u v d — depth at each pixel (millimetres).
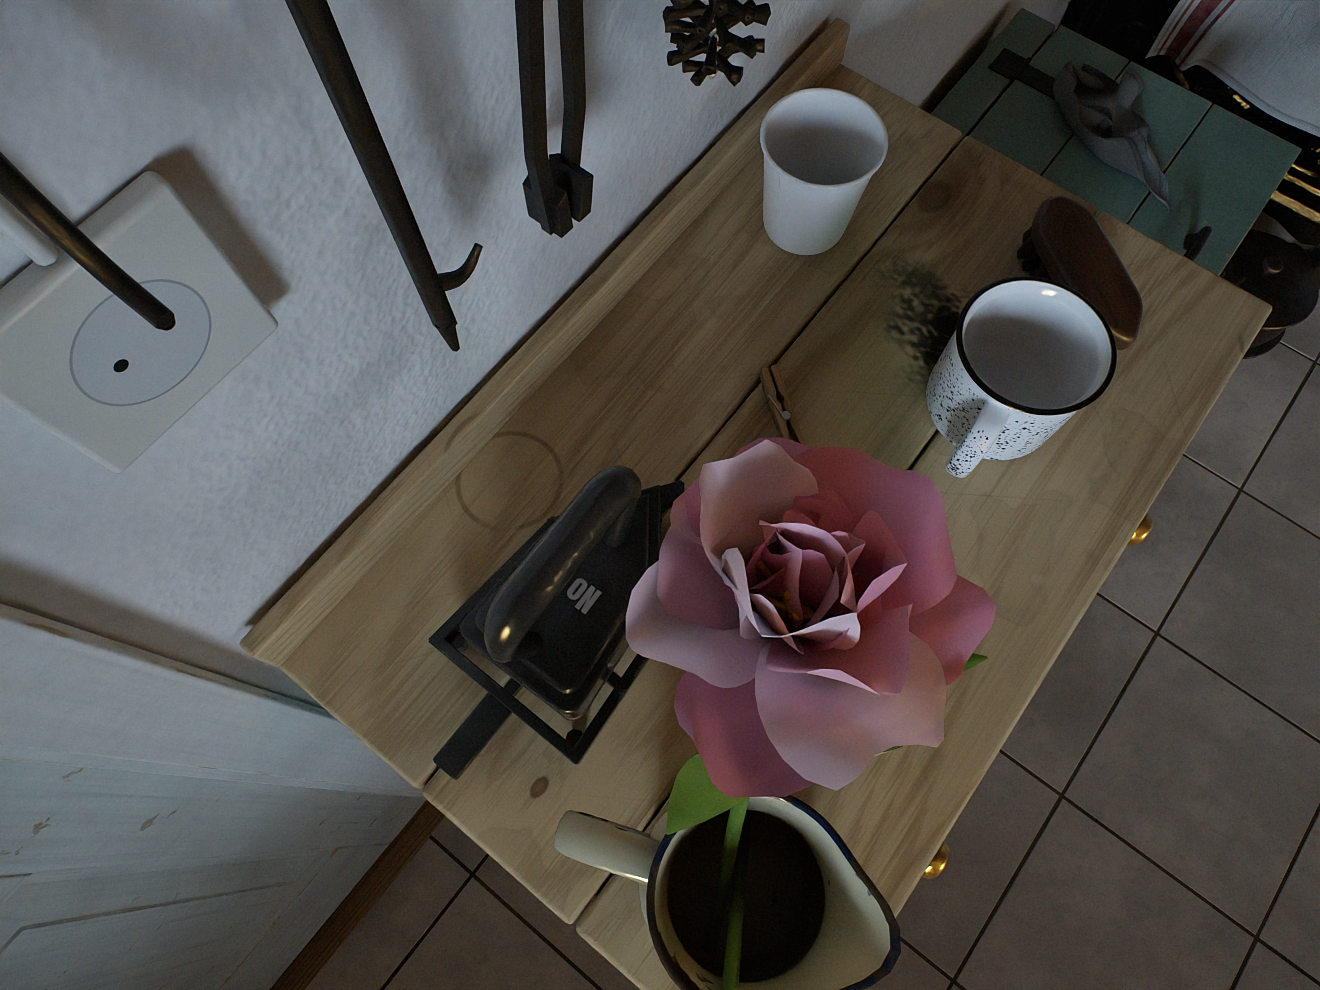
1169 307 593
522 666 452
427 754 489
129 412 308
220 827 704
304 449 432
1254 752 1261
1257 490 1404
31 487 311
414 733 493
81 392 287
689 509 218
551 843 473
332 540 509
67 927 600
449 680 504
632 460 552
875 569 201
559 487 546
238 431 384
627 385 571
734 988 316
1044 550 532
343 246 367
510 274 493
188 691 451
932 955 1169
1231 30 1219
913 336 584
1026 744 1265
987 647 511
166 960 789
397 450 508
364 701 499
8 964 565
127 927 679
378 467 502
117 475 341
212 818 681
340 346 406
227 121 287
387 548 528
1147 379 573
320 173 333
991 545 533
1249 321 589
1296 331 1509
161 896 706
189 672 443
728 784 187
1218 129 1003
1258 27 1195
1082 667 1304
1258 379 1475
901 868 469
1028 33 1055
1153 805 1235
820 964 335
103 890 626
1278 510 1392
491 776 485
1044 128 1003
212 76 273
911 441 557
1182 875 1203
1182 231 953
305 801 830
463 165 401
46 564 339
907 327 587
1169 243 947
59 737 386
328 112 318
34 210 206
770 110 547
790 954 428
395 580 525
